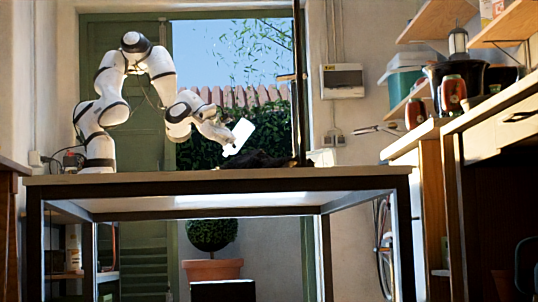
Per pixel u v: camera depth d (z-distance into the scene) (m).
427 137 3.072
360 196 3.337
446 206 2.794
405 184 2.784
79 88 5.654
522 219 2.799
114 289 5.546
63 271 4.485
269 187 2.742
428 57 4.981
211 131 3.354
